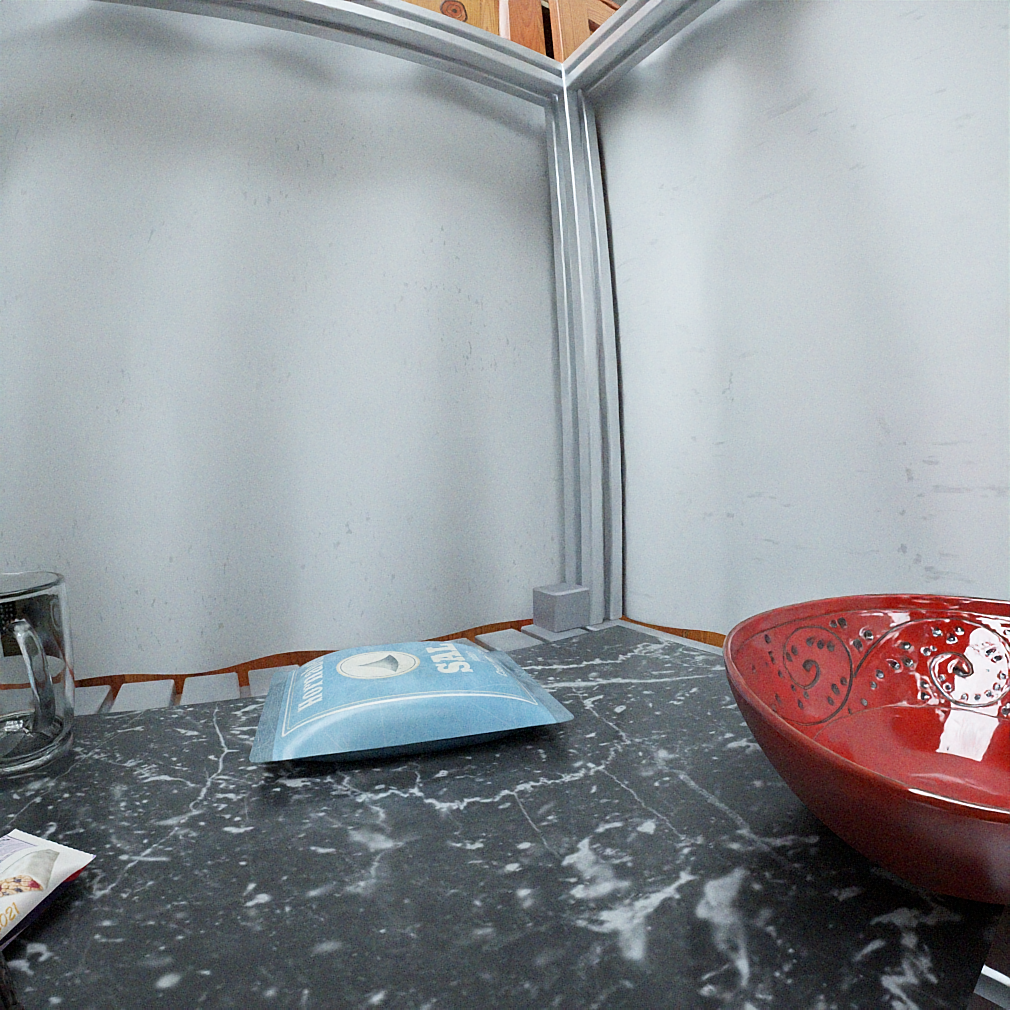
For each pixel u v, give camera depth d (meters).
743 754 0.209
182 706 0.265
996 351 0.198
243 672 0.498
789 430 0.331
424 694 0.233
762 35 0.288
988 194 0.185
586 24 0.670
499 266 0.460
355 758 0.214
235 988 0.090
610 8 0.706
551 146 0.457
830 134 0.264
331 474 0.390
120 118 0.273
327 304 0.384
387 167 0.394
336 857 0.151
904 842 0.078
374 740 0.214
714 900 0.123
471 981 0.101
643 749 0.226
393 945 0.113
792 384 0.326
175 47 0.287
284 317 0.368
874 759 0.168
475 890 0.138
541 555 0.490
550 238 0.491
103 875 0.120
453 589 0.441
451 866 0.150
